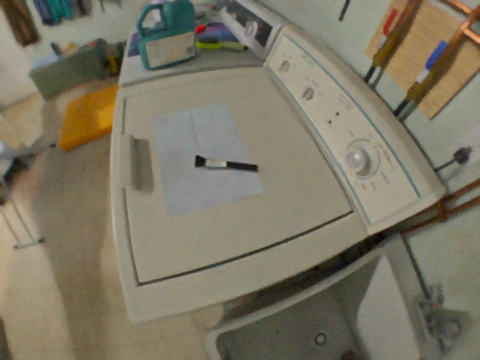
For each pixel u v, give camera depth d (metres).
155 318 0.280
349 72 0.426
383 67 0.433
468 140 0.273
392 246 0.466
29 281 0.847
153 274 0.313
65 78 1.633
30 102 1.664
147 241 0.340
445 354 0.191
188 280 0.322
